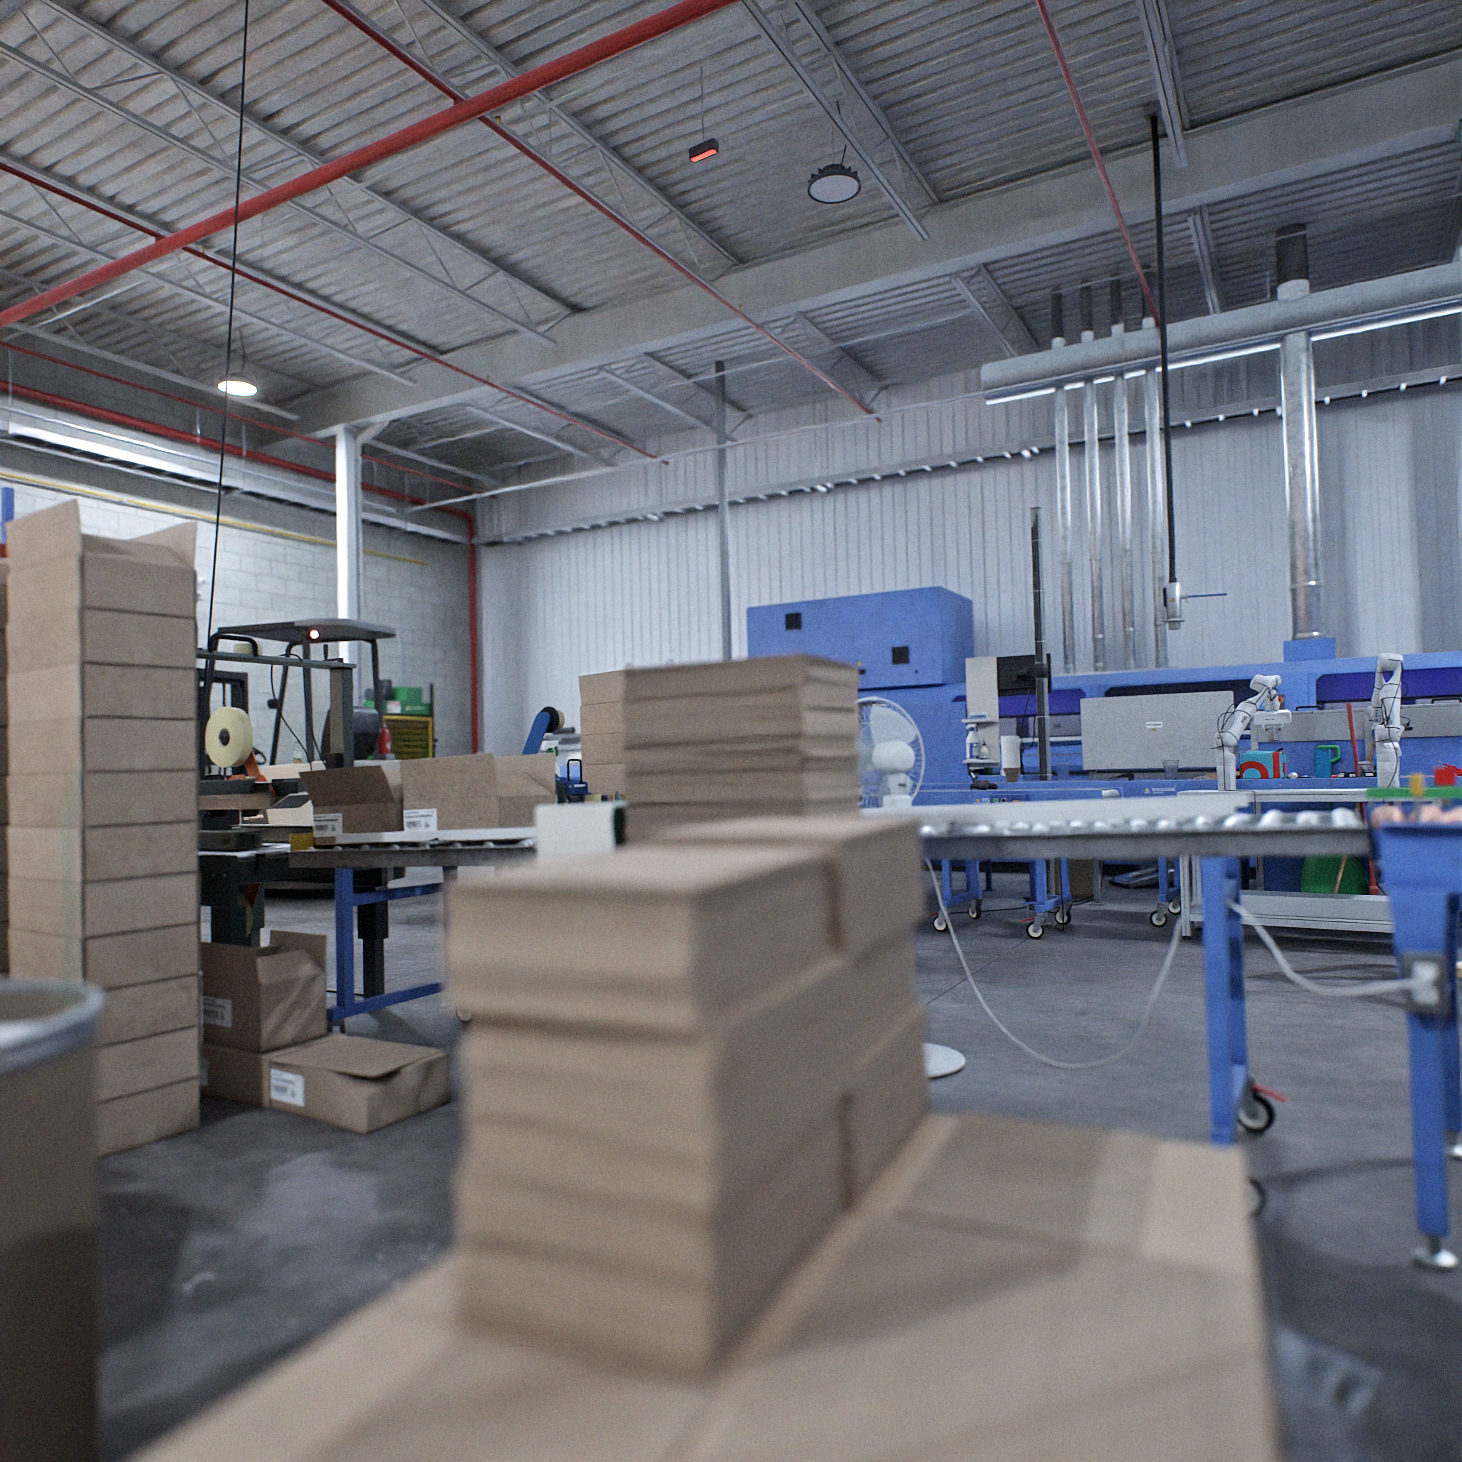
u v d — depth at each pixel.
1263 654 10.327
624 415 13.083
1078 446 10.961
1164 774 6.932
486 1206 1.059
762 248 8.971
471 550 15.241
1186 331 9.135
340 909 3.708
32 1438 1.205
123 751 2.865
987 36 6.411
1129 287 9.925
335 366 11.284
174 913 2.965
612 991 0.990
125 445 10.990
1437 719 5.995
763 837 1.379
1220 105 7.191
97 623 2.820
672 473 13.809
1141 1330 1.020
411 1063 3.093
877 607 10.213
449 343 10.780
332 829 3.928
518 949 1.030
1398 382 9.308
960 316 9.456
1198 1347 0.988
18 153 7.338
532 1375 0.973
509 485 14.581
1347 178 8.129
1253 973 4.744
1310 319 8.675
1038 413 11.454
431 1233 2.274
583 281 9.530
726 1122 0.974
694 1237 0.962
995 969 4.989
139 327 10.191
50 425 10.337
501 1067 1.050
